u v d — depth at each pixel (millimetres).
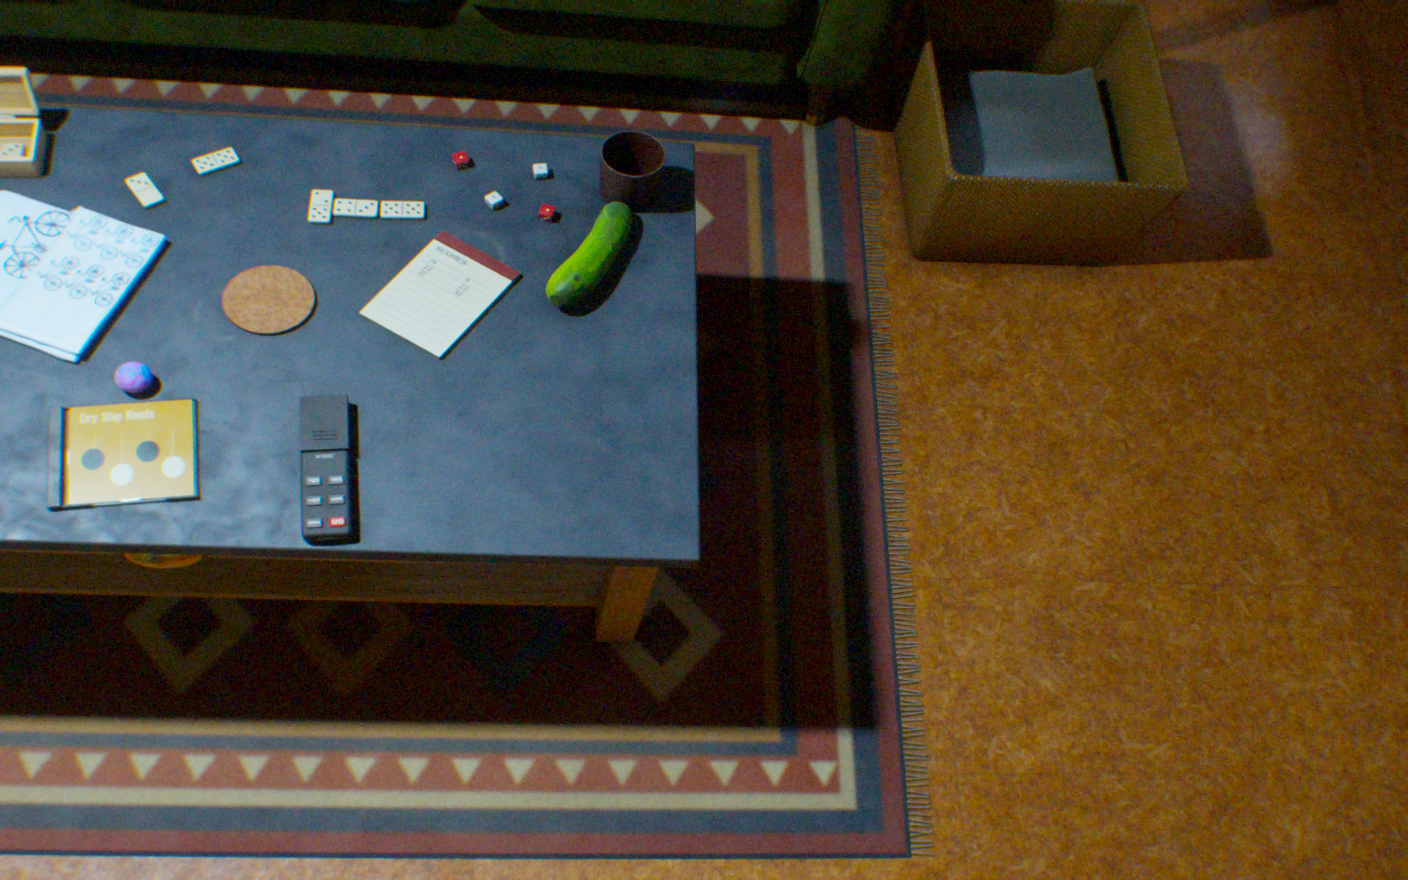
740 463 2074
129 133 1653
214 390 1523
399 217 1644
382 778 1805
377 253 1626
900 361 2195
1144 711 1994
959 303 2259
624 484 1540
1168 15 2613
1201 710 2006
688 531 1526
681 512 1535
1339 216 2453
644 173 1713
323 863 1754
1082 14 2251
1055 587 2061
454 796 1808
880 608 2003
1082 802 1923
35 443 1468
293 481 1489
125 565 1752
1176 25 2604
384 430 1529
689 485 1550
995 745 1942
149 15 2010
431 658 1883
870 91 2429
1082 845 1896
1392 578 2145
